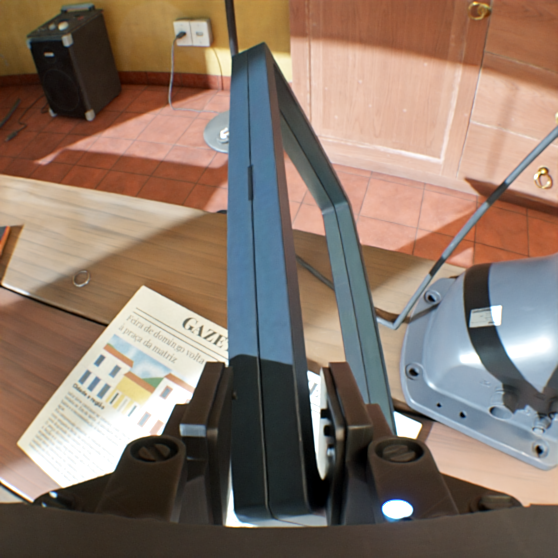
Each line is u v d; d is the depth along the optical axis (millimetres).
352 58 1347
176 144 1867
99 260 493
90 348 417
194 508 83
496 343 320
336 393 107
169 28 1908
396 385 393
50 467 344
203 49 1959
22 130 2079
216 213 526
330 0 1211
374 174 1699
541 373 299
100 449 356
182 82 2142
